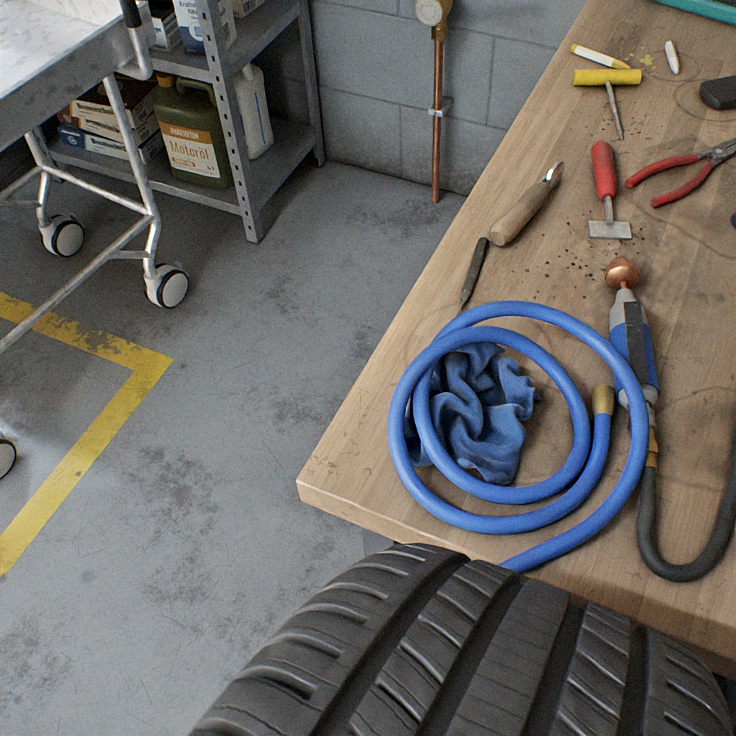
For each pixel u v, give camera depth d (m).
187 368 1.893
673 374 0.770
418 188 2.273
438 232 2.154
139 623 1.506
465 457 0.688
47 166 1.963
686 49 1.135
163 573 1.568
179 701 1.412
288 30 2.085
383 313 1.977
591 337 0.727
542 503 0.689
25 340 1.972
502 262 0.876
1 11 1.620
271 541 1.603
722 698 0.362
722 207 0.918
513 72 1.884
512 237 0.878
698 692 0.339
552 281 0.855
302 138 2.247
